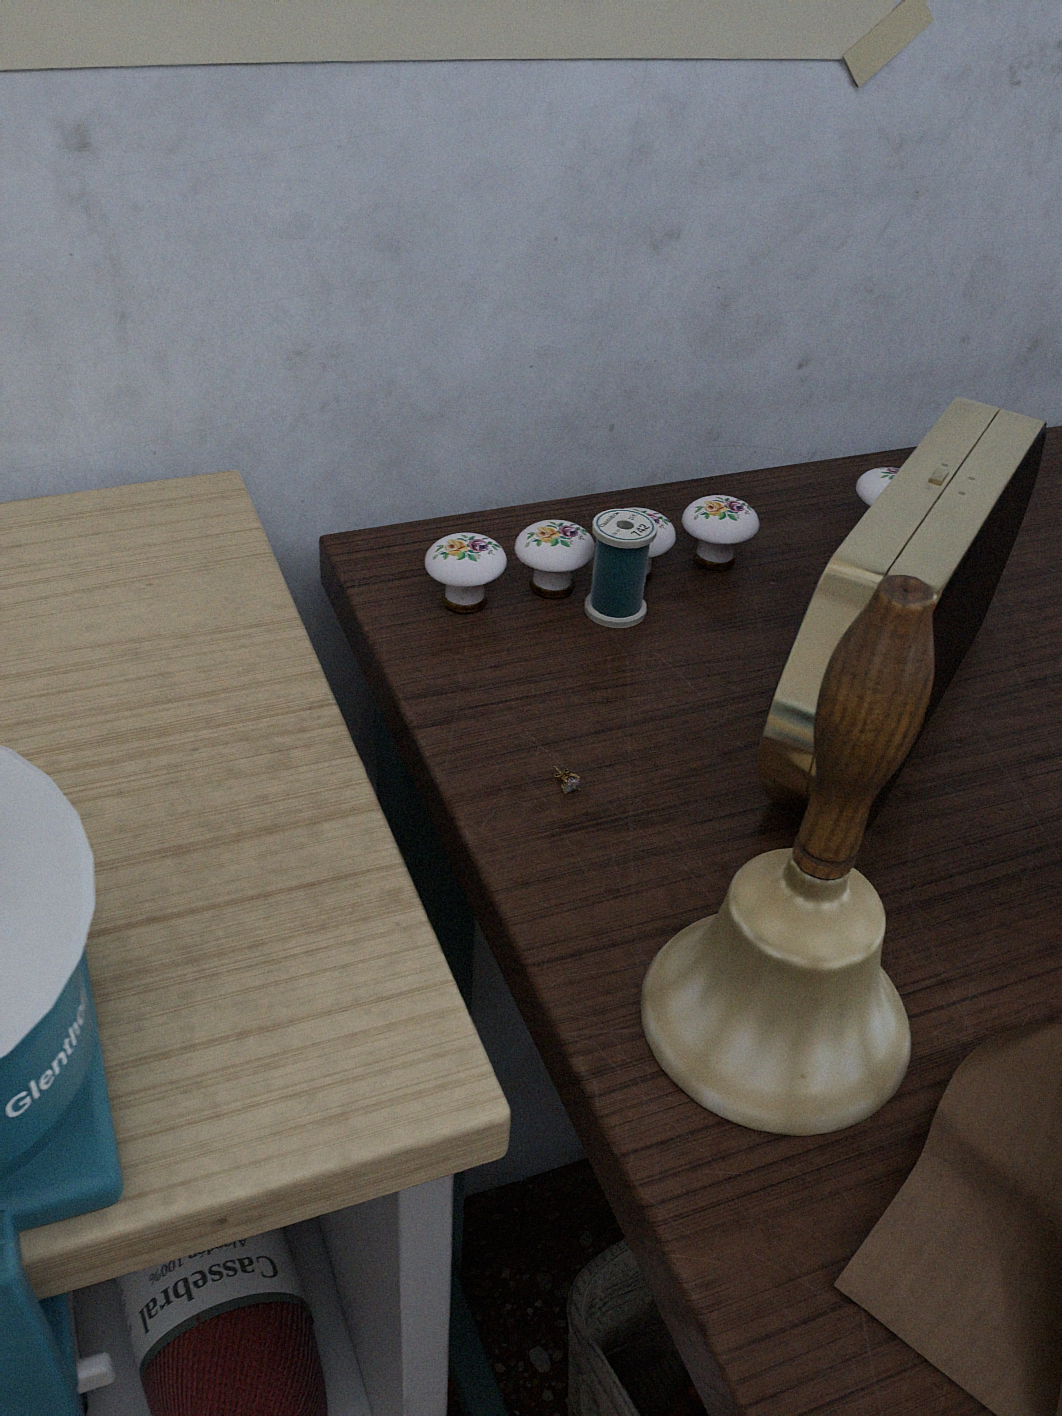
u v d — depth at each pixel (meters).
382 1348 0.502
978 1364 0.301
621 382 0.617
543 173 0.537
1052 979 0.403
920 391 0.690
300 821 0.386
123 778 0.396
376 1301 0.487
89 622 0.459
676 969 0.381
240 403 0.552
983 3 0.561
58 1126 0.283
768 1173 0.345
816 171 0.584
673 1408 1.005
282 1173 0.295
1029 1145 0.343
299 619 0.468
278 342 0.541
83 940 0.259
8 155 0.458
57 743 0.408
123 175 0.477
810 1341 0.309
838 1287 0.318
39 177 0.466
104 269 0.496
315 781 0.400
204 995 0.334
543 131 0.526
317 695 0.433
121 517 0.516
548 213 0.549
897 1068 0.366
